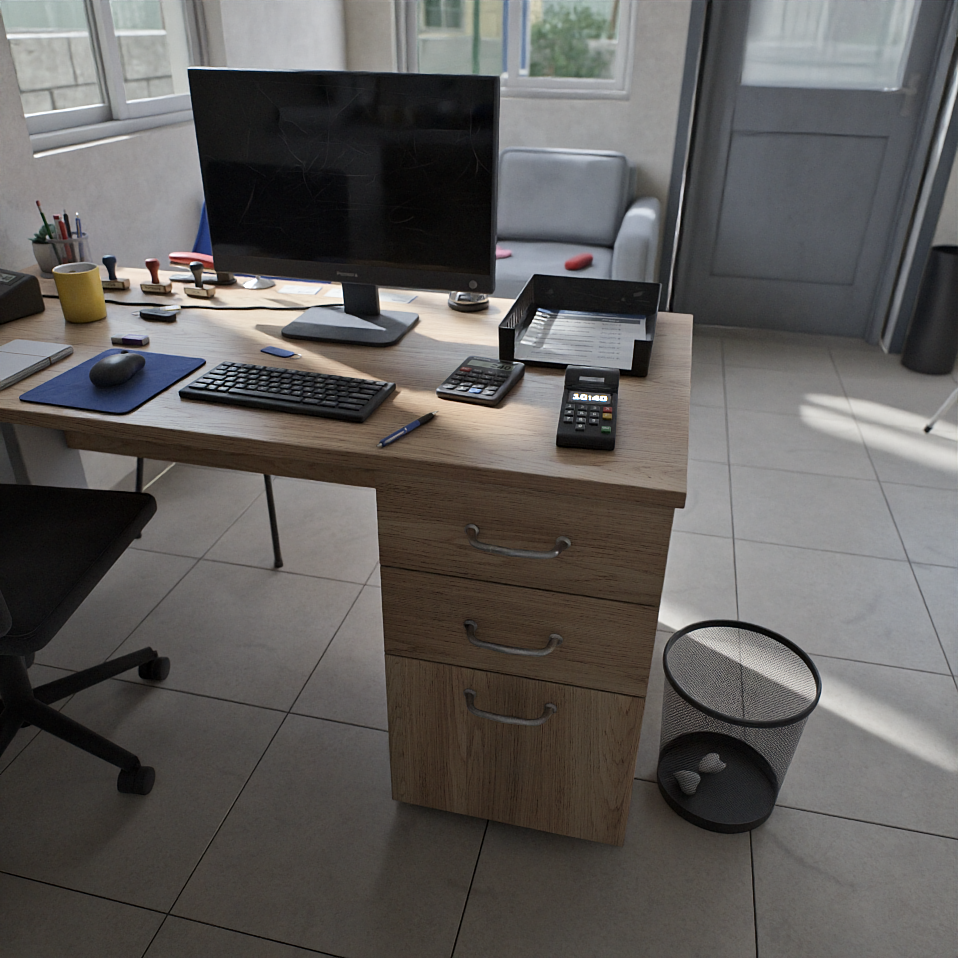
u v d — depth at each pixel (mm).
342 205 1456
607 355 1438
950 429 2935
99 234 2152
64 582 1312
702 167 3555
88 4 2156
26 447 1869
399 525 1188
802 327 3773
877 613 2014
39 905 1325
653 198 3448
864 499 2495
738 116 3432
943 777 1577
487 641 1253
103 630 1917
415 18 3501
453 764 1397
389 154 1396
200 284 1710
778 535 2314
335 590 2064
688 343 1517
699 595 2067
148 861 1397
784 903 1347
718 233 3679
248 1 2712
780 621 1982
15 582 1295
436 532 1179
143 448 1948
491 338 1525
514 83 3503
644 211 3199
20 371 1321
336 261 1508
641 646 1191
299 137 1417
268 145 1436
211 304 1679
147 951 1263
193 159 2522
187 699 1729
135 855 1407
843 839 1454
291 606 2006
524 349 1458
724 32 3303
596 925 1310
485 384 1295
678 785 1548
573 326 1570
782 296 3730
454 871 1390
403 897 1348
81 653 1848
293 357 1427
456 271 1465
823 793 1541
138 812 1483
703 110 3394
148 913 1316
